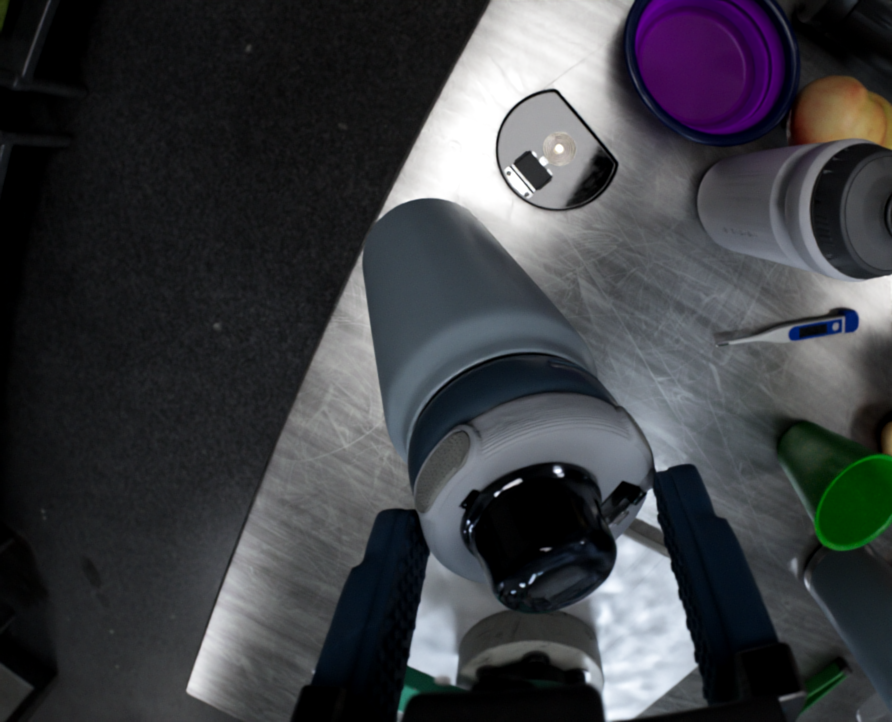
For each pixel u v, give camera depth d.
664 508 0.113
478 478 0.118
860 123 0.267
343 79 1.150
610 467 0.126
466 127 0.368
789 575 0.455
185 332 1.369
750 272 0.378
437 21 1.094
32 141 1.083
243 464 1.473
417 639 0.487
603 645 0.472
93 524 1.626
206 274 1.316
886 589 0.347
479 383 0.133
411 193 0.385
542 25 0.341
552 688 0.056
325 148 1.201
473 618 0.473
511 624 0.445
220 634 0.542
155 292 1.344
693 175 0.362
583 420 0.118
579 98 0.355
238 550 0.498
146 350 1.398
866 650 0.326
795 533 0.440
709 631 0.080
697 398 0.411
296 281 1.301
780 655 0.069
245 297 1.325
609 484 0.129
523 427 0.116
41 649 1.951
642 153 0.362
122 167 1.249
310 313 1.322
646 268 0.385
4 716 1.639
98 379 1.444
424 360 0.152
